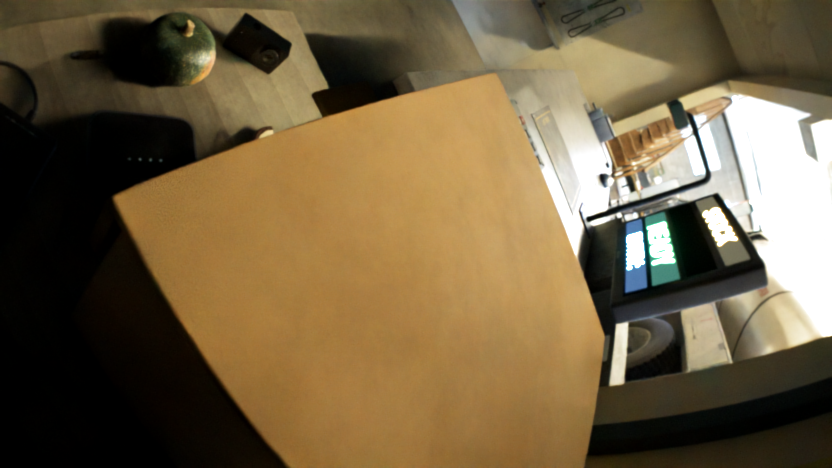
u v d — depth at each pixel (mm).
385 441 113
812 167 5922
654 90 3218
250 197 101
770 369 382
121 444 202
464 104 235
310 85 462
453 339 156
